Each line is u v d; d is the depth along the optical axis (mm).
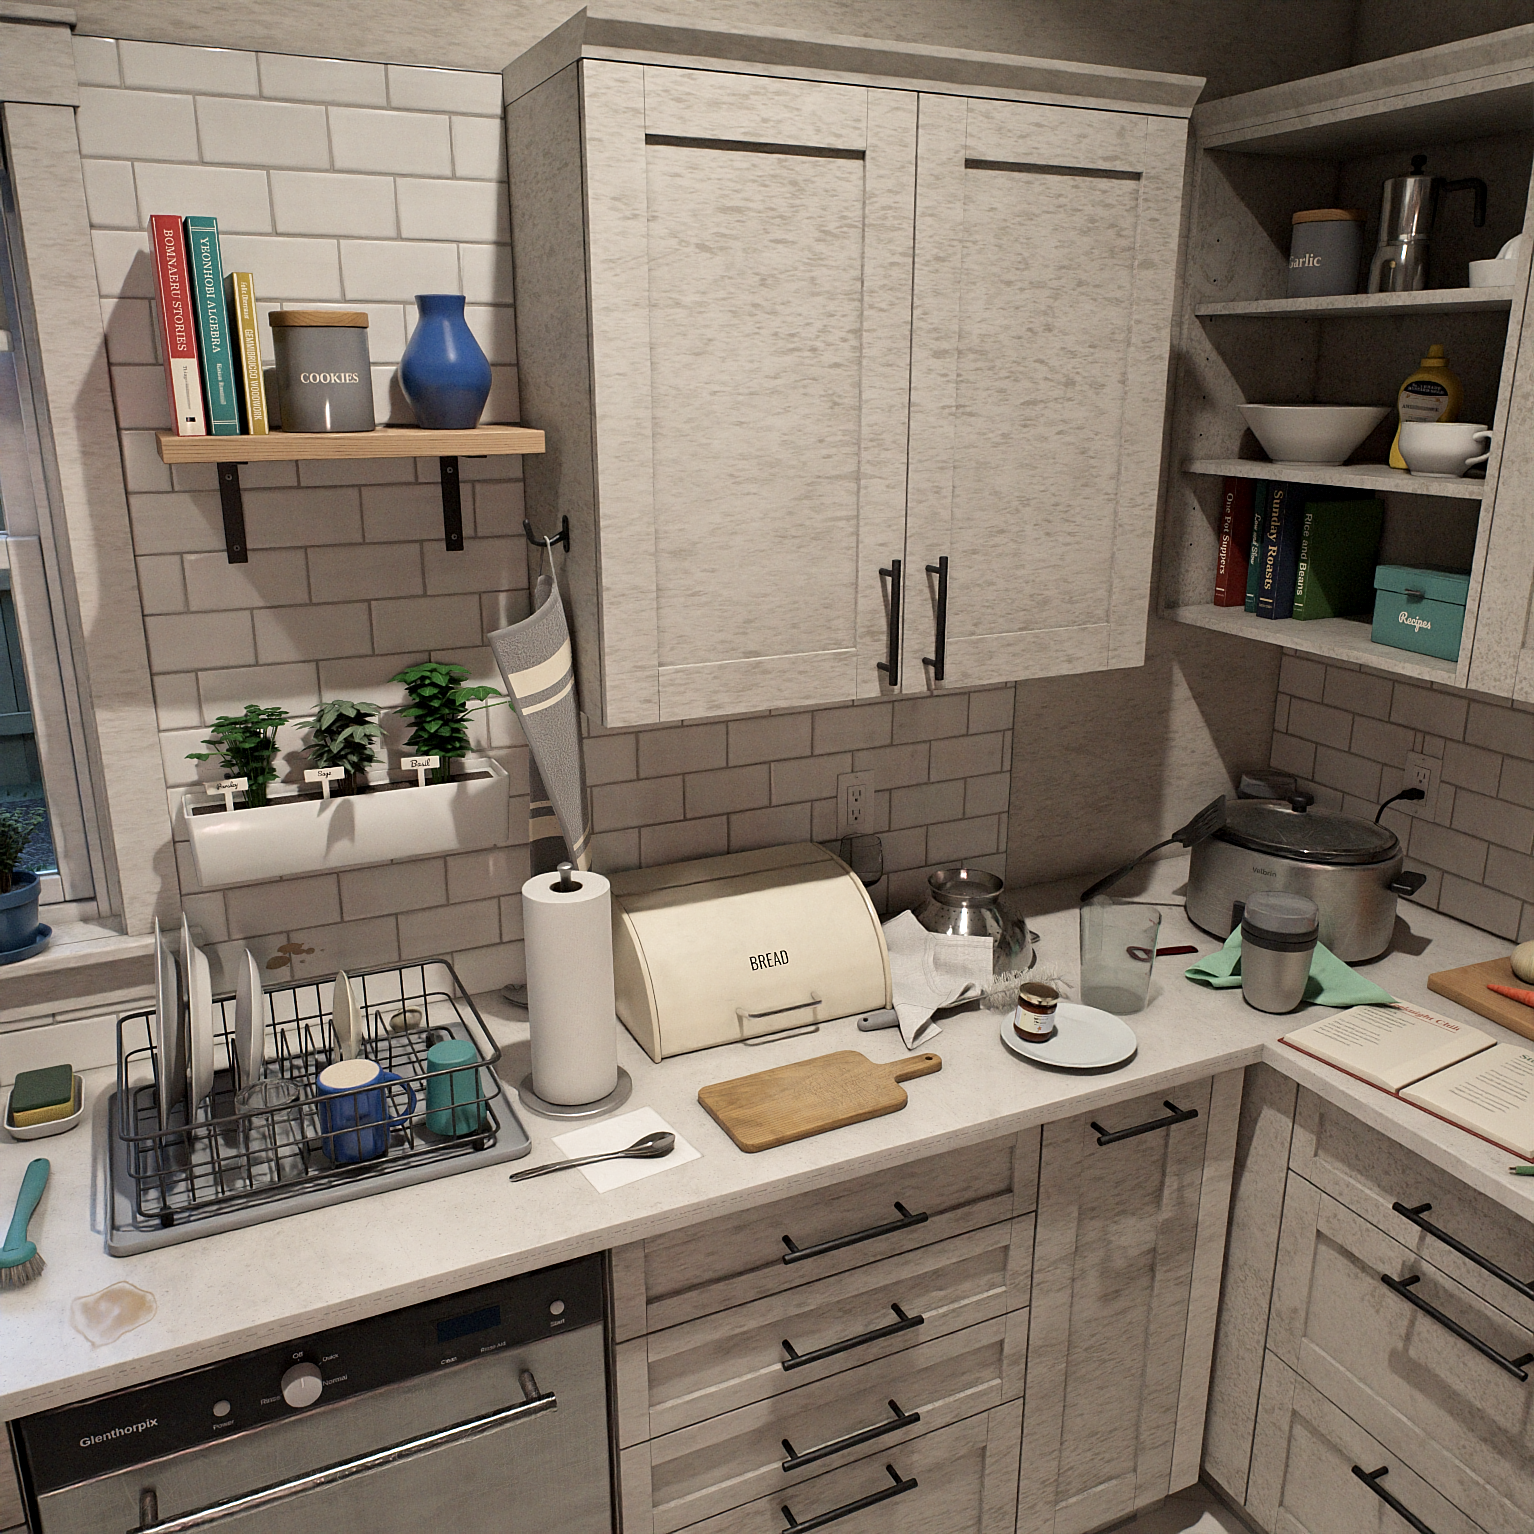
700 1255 1602
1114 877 2327
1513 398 1761
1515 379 1755
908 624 1819
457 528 1836
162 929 1803
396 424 1774
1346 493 2292
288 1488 1374
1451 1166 1629
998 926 2088
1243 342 2333
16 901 1695
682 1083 1783
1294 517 2255
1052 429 1848
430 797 1813
